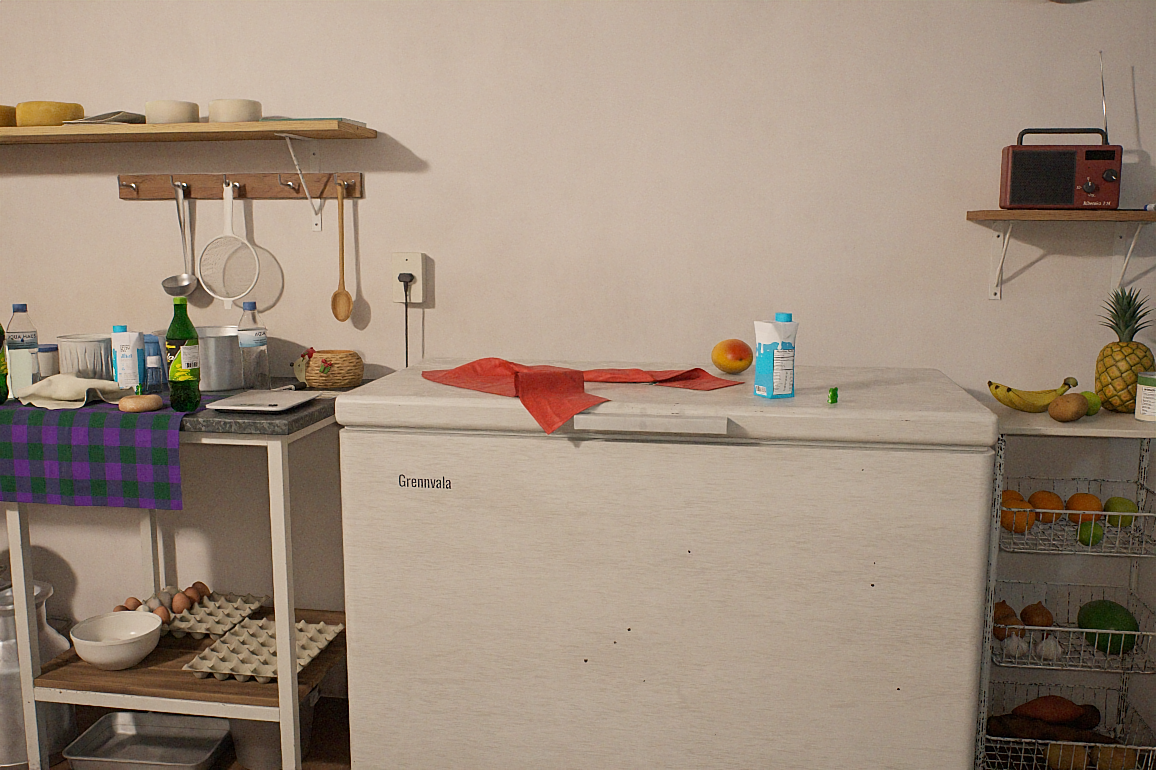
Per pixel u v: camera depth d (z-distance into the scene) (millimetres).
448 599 1970
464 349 2610
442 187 2560
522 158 2520
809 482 1833
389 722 2026
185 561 2815
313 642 2426
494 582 1950
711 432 1807
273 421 2070
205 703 2220
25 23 2666
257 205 2639
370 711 2029
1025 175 2211
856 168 2405
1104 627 2181
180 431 2138
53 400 2244
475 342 2603
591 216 2514
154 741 2550
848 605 1854
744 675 1902
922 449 1812
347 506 1976
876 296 2439
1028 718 2340
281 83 2585
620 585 1914
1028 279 2381
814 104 2399
